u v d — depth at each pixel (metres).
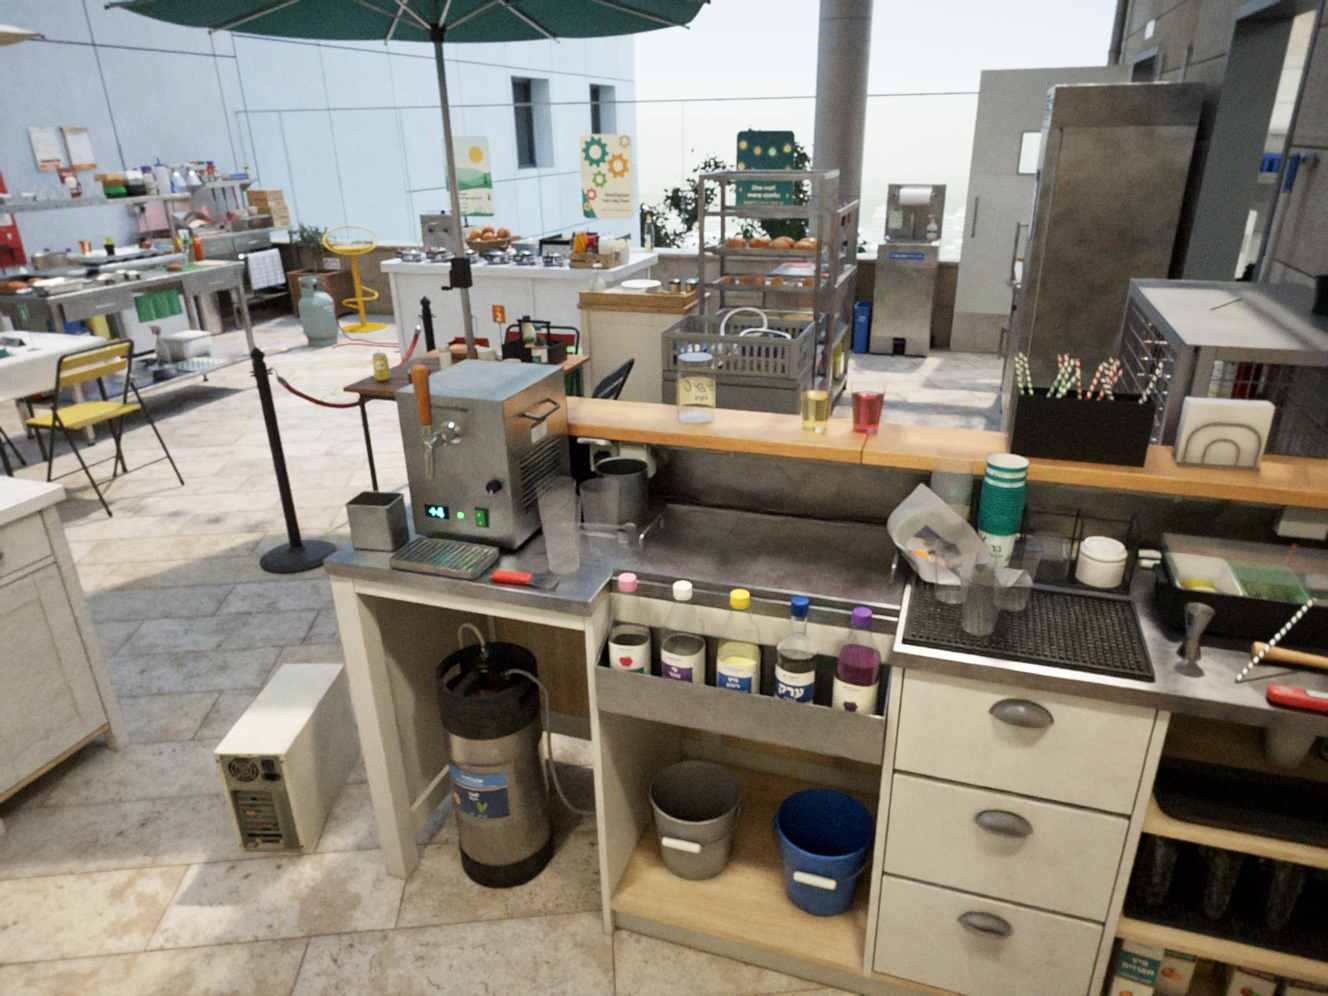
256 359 3.537
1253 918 1.624
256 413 5.948
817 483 2.021
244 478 4.826
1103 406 1.720
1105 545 1.713
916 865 1.692
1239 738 1.717
